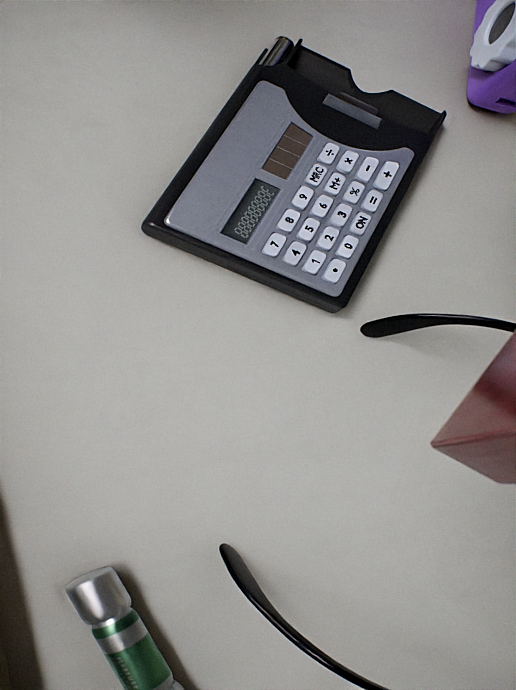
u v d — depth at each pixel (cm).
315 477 20.3
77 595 16.6
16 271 19.5
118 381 19.4
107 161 21.1
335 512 20.1
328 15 25.1
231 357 20.5
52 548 17.8
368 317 22.2
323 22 24.9
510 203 25.0
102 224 20.5
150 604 18.1
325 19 25.0
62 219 20.2
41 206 20.2
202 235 20.2
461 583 20.6
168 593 18.3
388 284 22.7
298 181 21.6
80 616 16.8
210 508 19.2
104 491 18.5
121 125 21.6
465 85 26.0
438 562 20.6
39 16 21.8
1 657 16.0
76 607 16.7
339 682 18.9
